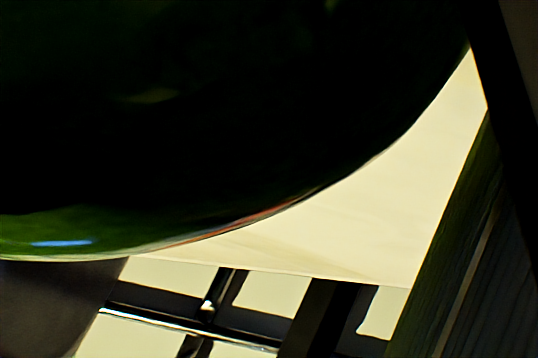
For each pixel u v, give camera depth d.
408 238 0.272
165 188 0.083
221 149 0.081
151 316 1.758
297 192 0.091
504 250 0.097
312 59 0.080
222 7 0.075
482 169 0.111
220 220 0.089
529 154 0.052
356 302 1.761
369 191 0.246
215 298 1.770
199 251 0.342
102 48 0.075
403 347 0.106
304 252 0.310
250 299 1.785
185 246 0.340
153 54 0.075
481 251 0.100
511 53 0.056
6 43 0.074
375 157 0.095
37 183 0.080
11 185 0.080
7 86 0.075
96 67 0.075
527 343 0.089
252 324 1.769
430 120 0.200
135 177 0.081
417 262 0.291
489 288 0.096
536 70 0.055
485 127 0.118
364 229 0.275
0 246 0.088
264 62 0.078
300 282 1.785
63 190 0.081
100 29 0.074
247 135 0.081
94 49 0.075
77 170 0.080
